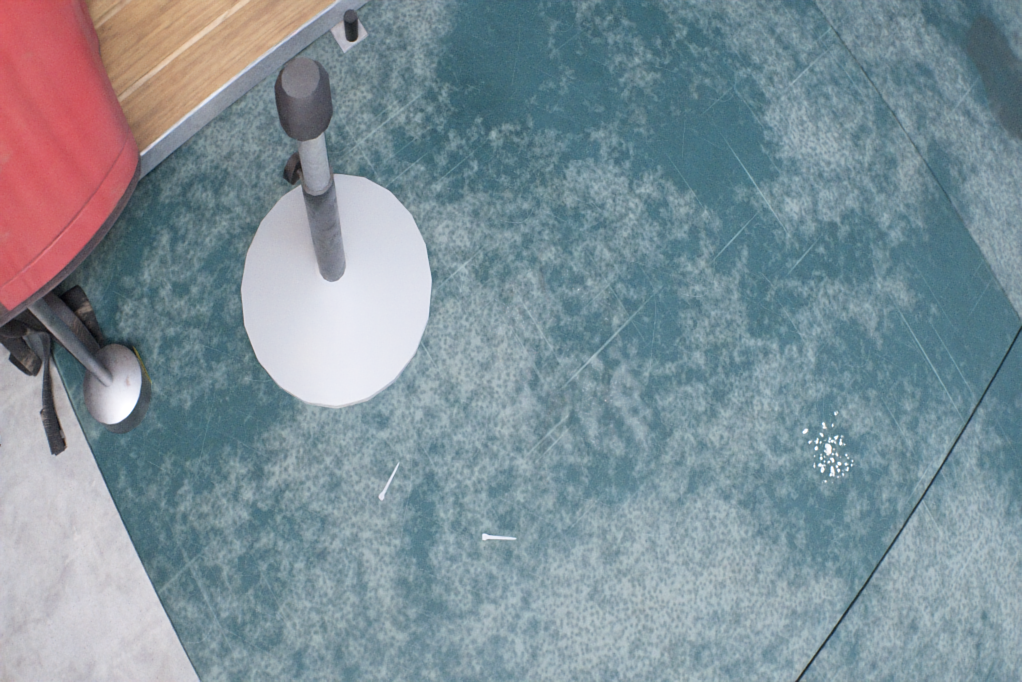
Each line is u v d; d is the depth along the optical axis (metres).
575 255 1.210
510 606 1.064
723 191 1.276
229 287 1.128
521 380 1.148
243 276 1.122
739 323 1.217
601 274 1.207
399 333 1.112
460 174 1.221
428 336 1.147
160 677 0.976
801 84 1.361
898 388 1.227
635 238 1.231
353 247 1.104
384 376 1.106
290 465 1.075
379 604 1.042
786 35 1.387
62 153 0.635
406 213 1.176
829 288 1.257
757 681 1.076
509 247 1.200
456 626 1.048
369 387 1.099
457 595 1.059
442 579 1.062
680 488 1.136
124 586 0.999
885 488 1.178
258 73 1.170
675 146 1.286
